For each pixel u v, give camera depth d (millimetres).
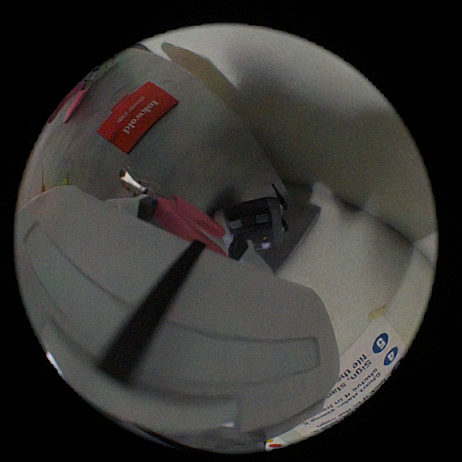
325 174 234
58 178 70
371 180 125
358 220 202
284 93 119
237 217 209
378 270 133
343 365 93
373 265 146
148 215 91
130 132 111
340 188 224
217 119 167
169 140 156
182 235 93
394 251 109
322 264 235
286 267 291
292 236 292
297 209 313
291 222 310
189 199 217
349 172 166
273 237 229
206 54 68
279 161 333
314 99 93
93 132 81
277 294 57
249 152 222
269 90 129
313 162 235
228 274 54
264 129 250
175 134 155
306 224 279
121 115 88
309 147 205
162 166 171
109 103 66
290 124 185
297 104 126
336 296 184
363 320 118
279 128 216
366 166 116
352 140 104
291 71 62
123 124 98
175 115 137
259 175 256
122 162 136
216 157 202
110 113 80
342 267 200
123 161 137
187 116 146
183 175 193
